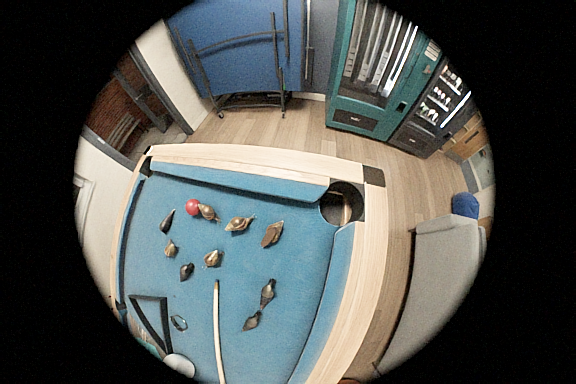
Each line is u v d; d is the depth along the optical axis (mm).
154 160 376
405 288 686
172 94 995
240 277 254
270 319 208
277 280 250
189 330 170
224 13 335
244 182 305
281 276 253
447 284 247
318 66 1210
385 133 1173
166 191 357
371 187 280
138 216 322
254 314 211
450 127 562
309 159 318
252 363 135
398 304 628
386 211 253
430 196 1026
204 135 1570
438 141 820
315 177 297
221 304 222
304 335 183
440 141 799
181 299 216
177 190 354
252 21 460
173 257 268
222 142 1468
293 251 275
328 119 1294
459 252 259
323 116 1565
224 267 263
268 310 219
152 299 175
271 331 192
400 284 720
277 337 183
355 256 223
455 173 1116
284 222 303
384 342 443
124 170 680
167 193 353
